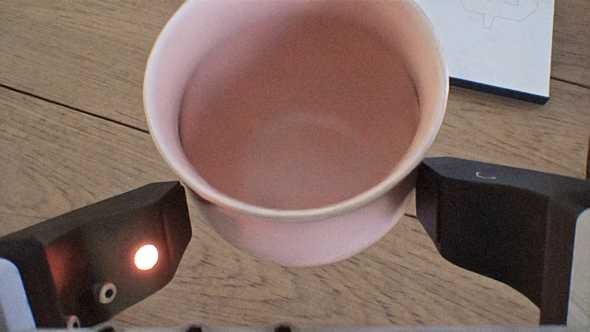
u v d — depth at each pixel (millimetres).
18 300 51
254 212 94
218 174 165
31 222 337
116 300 98
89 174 352
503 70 367
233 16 128
